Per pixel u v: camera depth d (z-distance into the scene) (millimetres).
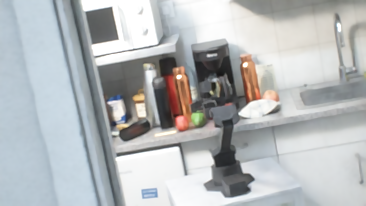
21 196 1229
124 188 3749
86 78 1232
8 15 1174
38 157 1215
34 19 1161
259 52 4194
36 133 1208
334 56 4178
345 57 4176
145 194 3749
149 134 3821
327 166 3718
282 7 4142
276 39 4176
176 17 4181
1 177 1224
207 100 3485
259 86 4021
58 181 1208
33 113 1202
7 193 1229
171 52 4219
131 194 3753
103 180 1224
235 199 3190
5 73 1192
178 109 4066
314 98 4101
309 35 4163
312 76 4205
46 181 1222
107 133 1259
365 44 4158
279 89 4228
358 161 3664
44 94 1183
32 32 1165
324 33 4157
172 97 4054
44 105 1186
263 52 4193
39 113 1189
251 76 3861
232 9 4157
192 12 4171
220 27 4179
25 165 1219
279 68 4206
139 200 3757
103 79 4267
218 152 3322
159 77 3834
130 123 4140
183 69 3872
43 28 1163
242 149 3723
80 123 1193
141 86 4263
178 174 3722
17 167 1220
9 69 1190
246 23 4168
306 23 4152
